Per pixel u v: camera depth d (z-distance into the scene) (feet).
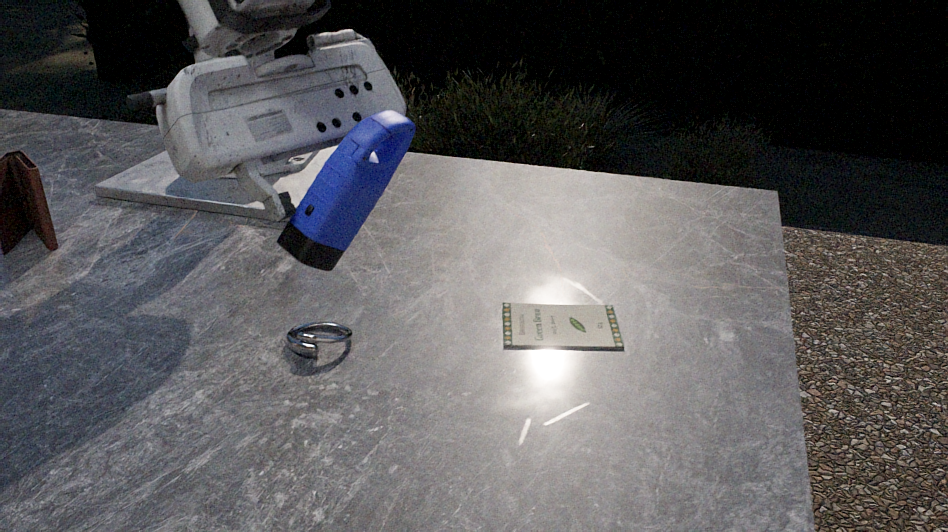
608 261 3.081
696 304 2.780
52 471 1.997
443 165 4.066
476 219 3.443
